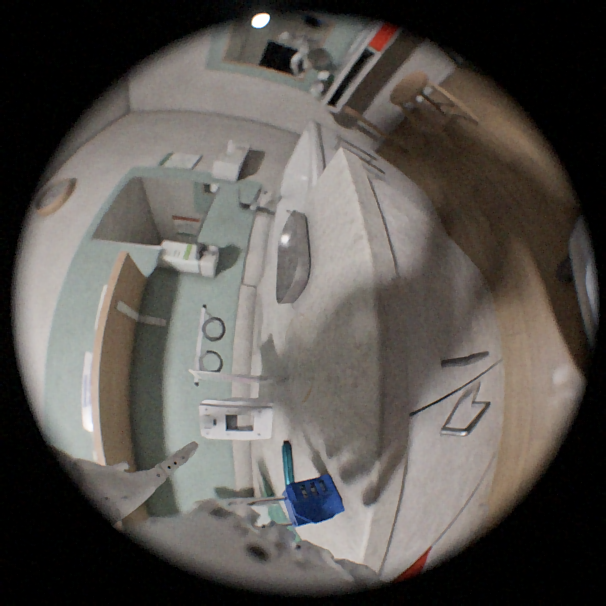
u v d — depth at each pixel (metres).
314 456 0.149
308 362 0.197
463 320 0.238
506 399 0.382
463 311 0.248
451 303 0.227
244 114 1.000
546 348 0.273
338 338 0.153
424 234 0.254
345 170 0.176
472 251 0.634
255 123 1.082
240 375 0.220
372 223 0.149
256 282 0.688
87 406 0.200
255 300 0.643
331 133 0.515
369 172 0.491
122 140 0.524
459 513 0.126
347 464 0.106
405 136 0.981
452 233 0.738
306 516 0.078
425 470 0.120
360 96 0.835
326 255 0.195
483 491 0.185
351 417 0.118
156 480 0.075
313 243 0.232
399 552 0.068
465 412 0.180
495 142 0.371
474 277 0.369
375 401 0.102
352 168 0.178
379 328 0.114
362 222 0.144
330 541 0.081
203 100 0.774
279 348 0.302
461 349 0.208
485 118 0.356
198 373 0.214
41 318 0.221
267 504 0.198
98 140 0.422
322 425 0.149
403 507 0.095
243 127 0.998
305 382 0.196
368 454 0.093
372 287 0.125
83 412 0.187
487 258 0.560
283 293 0.285
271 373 0.329
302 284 0.223
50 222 0.266
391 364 0.109
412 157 0.952
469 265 0.374
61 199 0.286
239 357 0.565
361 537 0.061
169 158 0.649
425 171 0.866
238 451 0.457
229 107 0.905
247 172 0.846
